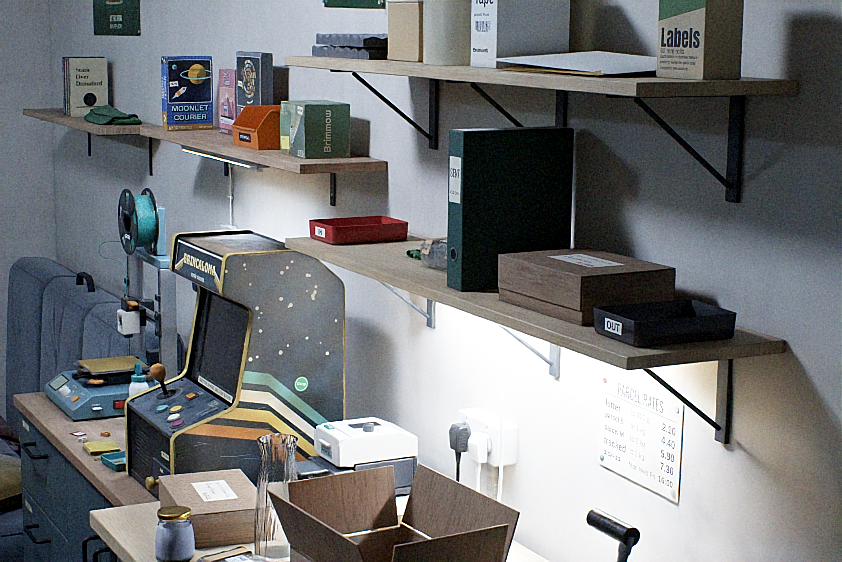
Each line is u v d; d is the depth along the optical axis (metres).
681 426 2.236
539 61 2.122
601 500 2.443
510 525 2.110
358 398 3.252
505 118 2.630
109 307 4.415
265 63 3.426
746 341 2.007
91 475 3.230
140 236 3.639
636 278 2.125
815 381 1.977
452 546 2.026
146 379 3.789
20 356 5.124
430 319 2.913
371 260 2.632
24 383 5.078
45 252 5.487
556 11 2.301
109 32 4.714
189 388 3.143
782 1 1.985
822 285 1.953
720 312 2.048
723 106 2.106
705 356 1.962
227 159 3.376
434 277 2.469
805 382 1.994
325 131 3.071
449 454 2.898
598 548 2.460
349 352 3.277
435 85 2.833
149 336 4.077
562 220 2.411
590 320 2.097
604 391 2.409
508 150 2.344
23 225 5.435
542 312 2.173
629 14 2.287
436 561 2.022
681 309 2.106
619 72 1.977
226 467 2.964
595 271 2.118
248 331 2.949
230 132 3.644
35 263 5.158
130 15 4.509
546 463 2.586
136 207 3.631
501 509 2.135
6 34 5.306
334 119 3.074
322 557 2.122
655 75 2.020
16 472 4.135
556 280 2.132
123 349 4.086
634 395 2.337
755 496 2.100
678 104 2.195
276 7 3.512
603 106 2.364
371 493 2.303
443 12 2.368
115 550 2.646
